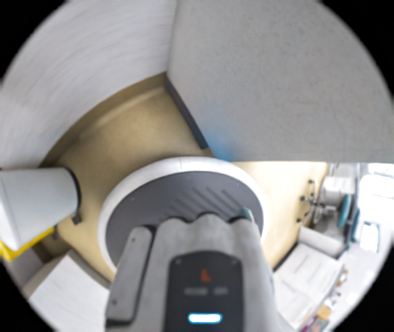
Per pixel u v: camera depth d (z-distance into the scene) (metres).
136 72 0.246
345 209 0.297
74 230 0.323
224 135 0.277
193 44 0.137
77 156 0.334
